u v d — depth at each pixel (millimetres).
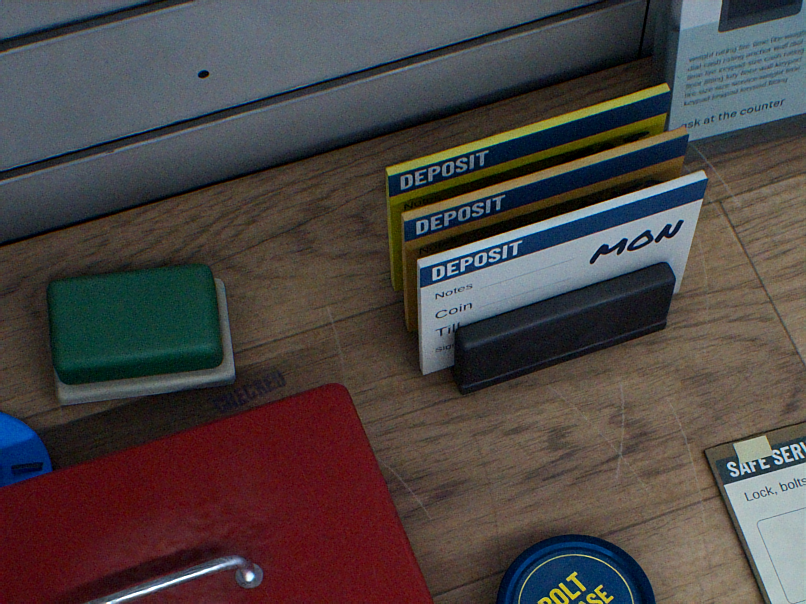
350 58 945
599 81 1024
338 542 797
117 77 886
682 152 874
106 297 904
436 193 871
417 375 937
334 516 803
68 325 896
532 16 974
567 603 848
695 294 966
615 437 927
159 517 798
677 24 921
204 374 917
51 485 802
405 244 850
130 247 961
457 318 881
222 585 786
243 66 916
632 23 1018
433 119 1027
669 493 915
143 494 802
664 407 936
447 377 937
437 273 831
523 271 862
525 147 865
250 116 957
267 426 820
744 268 975
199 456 812
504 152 862
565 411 932
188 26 872
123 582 784
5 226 963
